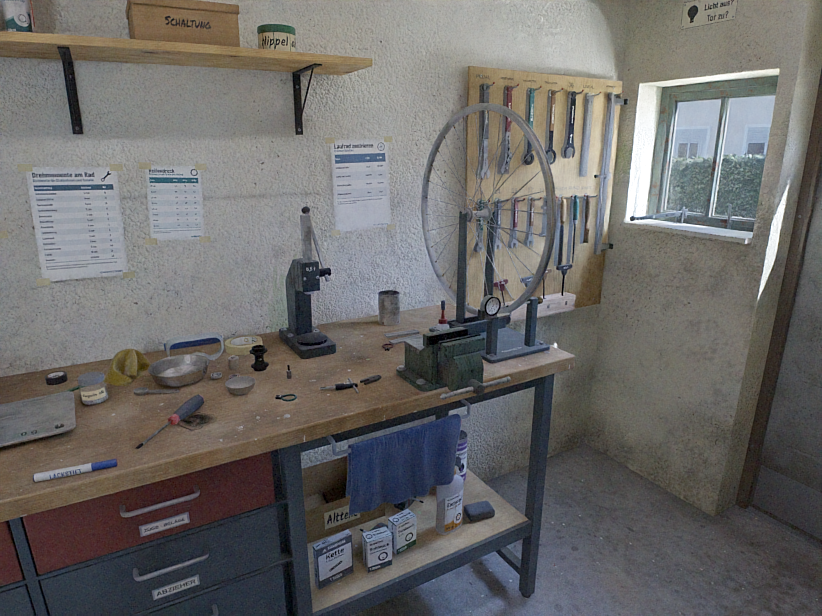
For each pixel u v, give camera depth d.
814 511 1.997
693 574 1.875
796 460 2.034
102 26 1.311
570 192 2.209
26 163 1.304
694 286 2.113
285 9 1.518
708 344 2.097
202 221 1.546
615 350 2.508
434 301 2.046
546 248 1.358
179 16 1.219
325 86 1.633
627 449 2.530
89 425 1.130
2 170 1.283
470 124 1.883
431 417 2.186
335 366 1.450
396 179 1.835
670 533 2.086
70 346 1.457
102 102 1.354
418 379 1.326
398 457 1.280
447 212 1.973
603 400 2.615
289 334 1.598
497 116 1.932
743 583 1.828
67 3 1.263
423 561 1.526
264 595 1.240
